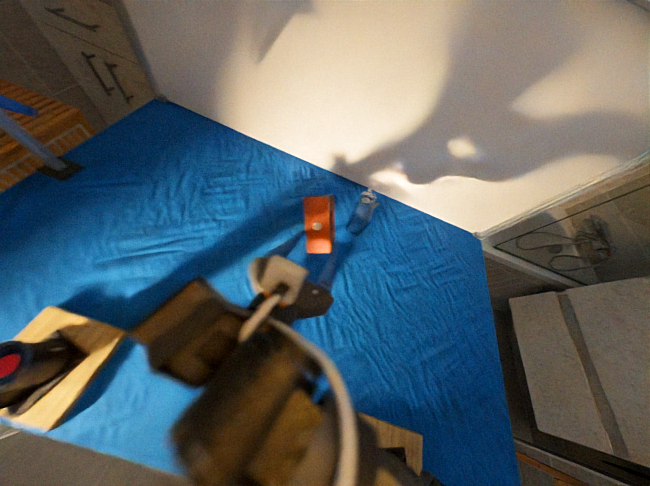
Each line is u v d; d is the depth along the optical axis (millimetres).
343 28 446
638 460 663
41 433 331
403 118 556
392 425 439
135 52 611
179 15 518
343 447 96
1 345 260
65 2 737
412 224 762
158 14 530
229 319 156
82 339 380
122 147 604
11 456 743
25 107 282
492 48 406
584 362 861
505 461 477
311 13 442
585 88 414
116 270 457
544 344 974
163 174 597
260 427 97
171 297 143
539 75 418
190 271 494
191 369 138
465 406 511
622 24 345
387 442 423
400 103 529
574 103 436
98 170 554
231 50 546
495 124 506
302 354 119
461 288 680
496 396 542
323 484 90
